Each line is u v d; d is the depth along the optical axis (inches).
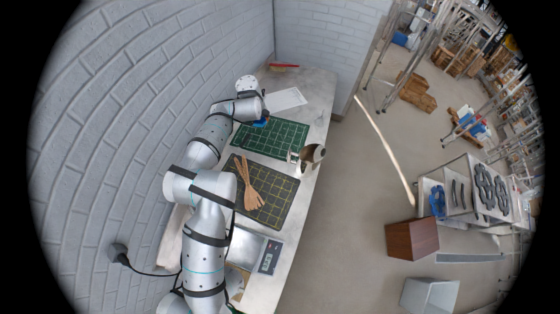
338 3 31.40
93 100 8.48
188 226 10.62
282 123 37.93
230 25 25.84
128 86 12.49
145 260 19.69
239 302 20.72
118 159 13.90
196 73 23.82
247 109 21.96
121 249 13.17
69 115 6.04
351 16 33.89
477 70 134.40
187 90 23.44
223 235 12.05
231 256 22.79
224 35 25.87
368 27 35.00
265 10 35.04
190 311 9.01
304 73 47.84
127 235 16.01
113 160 13.12
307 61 55.72
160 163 22.21
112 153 12.80
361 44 41.43
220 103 22.40
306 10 36.58
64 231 5.61
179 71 19.90
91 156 9.77
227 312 10.08
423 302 30.34
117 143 13.31
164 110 20.05
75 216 7.50
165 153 22.91
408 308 35.09
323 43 46.35
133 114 14.71
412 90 85.28
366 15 31.68
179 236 25.96
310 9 35.92
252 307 20.72
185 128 26.35
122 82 11.42
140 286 17.30
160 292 23.01
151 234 21.63
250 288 22.46
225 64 30.91
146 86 15.21
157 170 21.81
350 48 44.46
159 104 18.66
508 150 71.50
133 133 15.56
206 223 11.07
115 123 12.33
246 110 22.02
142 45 11.69
